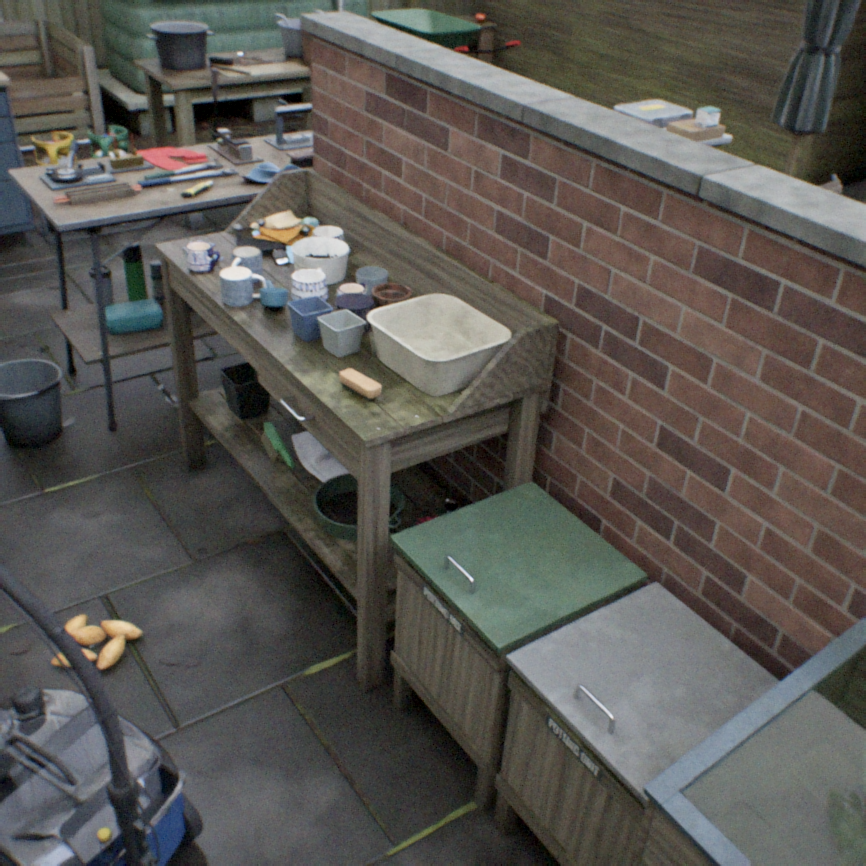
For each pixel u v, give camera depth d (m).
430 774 2.480
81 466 3.491
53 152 4.966
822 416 1.888
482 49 8.326
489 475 2.954
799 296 1.849
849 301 1.764
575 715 1.907
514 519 2.416
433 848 2.306
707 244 2.002
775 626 2.150
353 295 2.634
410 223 2.917
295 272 2.783
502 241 2.567
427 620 2.342
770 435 2.004
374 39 2.806
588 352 2.409
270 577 3.061
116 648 2.712
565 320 2.445
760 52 6.369
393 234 2.894
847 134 6.428
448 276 2.714
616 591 2.220
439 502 2.947
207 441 3.678
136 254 3.789
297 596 2.996
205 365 4.147
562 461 2.631
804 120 4.218
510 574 2.243
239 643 2.819
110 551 3.119
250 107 7.145
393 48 2.722
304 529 2.802
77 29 7.150
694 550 2.295
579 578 2.246
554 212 2.362
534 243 2.459
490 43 8.354
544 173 2.353
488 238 2.615
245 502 3.372
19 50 6.994
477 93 2.436
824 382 1.862
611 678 1.993
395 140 2.855
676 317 2.129
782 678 2.175
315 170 3.324
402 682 2.585
